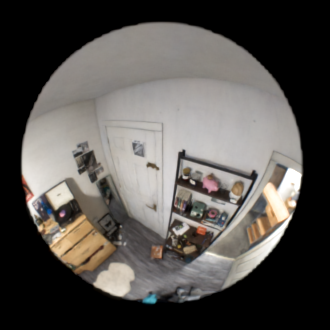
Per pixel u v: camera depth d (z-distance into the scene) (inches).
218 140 24.55
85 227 36.84
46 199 29.84
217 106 20.91
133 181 55.35
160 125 31.03
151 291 33.35
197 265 50.22
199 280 38.85
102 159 60.48
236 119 19.75
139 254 59.71
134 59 9.87
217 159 26.84
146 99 29.87
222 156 25.69
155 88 26.62
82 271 34.31
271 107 12.91
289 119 10.32
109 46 5.08
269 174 18.62
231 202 24.04
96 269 41.28
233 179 26.33
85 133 46.35
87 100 40.52
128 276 41.81
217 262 48.80
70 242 28.24
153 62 11.70
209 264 48.99
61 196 36.72
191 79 20.69
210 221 30.13
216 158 26.89
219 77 15.79
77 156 45.51
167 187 42.67
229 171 23.47
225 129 22.35
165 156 36.17
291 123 10.23
